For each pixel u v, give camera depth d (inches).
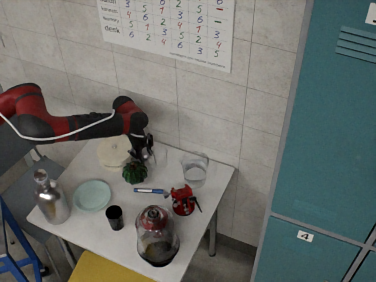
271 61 56.07
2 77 87.86
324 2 28.17
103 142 74.98
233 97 63.58
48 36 72.08
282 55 54.65
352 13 27.81
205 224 66.12
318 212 43.90
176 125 73.90
